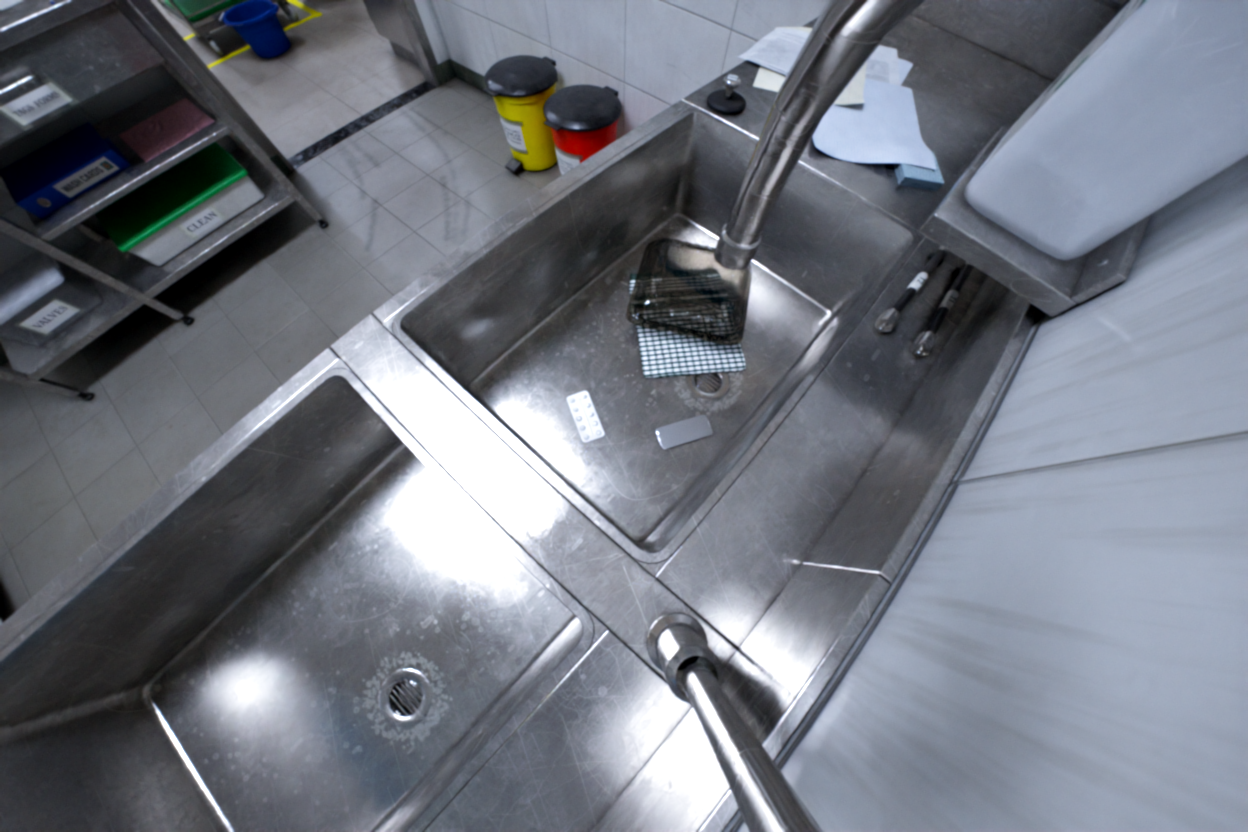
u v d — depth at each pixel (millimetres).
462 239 1602
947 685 164
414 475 603
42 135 1110
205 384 1358
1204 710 92
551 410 644
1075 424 208
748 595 353
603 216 618
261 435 396
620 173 571
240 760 463
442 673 510
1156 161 213
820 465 396
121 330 1437
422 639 524
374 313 450
